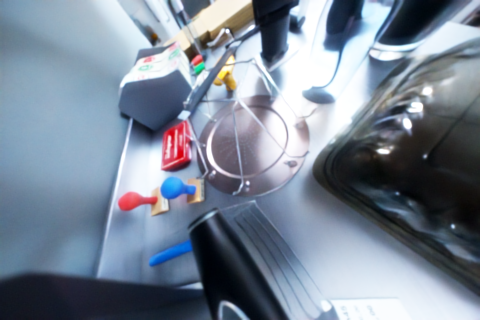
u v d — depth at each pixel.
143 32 1.488
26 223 0.120
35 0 0.203
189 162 0.232
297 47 0.222
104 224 0.175
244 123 0.208
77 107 0.205
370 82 0.154
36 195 0.133
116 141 0.248
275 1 0.151
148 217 0.222
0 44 0.148
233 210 0.099
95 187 0.187
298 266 0.116
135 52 0.442
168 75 0.220
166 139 0.267
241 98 0.231
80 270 0.140
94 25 0.308
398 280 0.090
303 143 0.153
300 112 0.171
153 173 0.265
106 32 0.340
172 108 0.286
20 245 0.113
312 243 0.119
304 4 0.219
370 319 0.087
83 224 0.159
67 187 0.158
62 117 0.181
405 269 0.090
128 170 0.234
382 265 0.096
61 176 0.157
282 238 0.126
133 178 0.237
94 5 0.335
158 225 0.205
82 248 0.149
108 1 0.405
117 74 0.320
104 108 0.250
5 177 0.119
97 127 0.223
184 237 0.177
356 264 0.102
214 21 0.377
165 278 0.165
